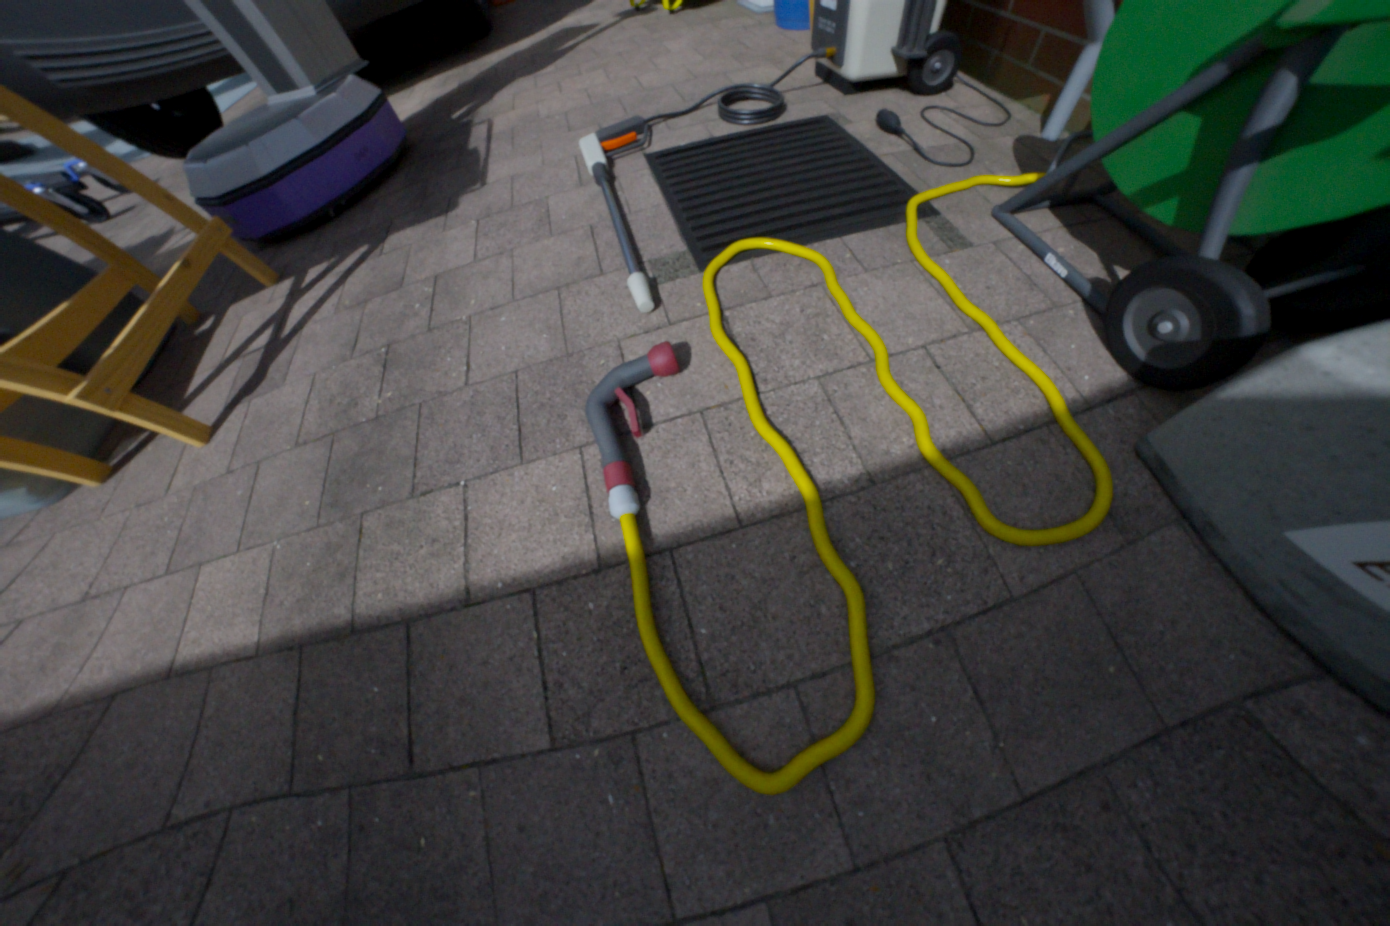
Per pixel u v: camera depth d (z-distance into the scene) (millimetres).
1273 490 305
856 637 375
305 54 846
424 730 386
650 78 1167
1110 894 261
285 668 429
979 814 300
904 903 277
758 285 641
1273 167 332
